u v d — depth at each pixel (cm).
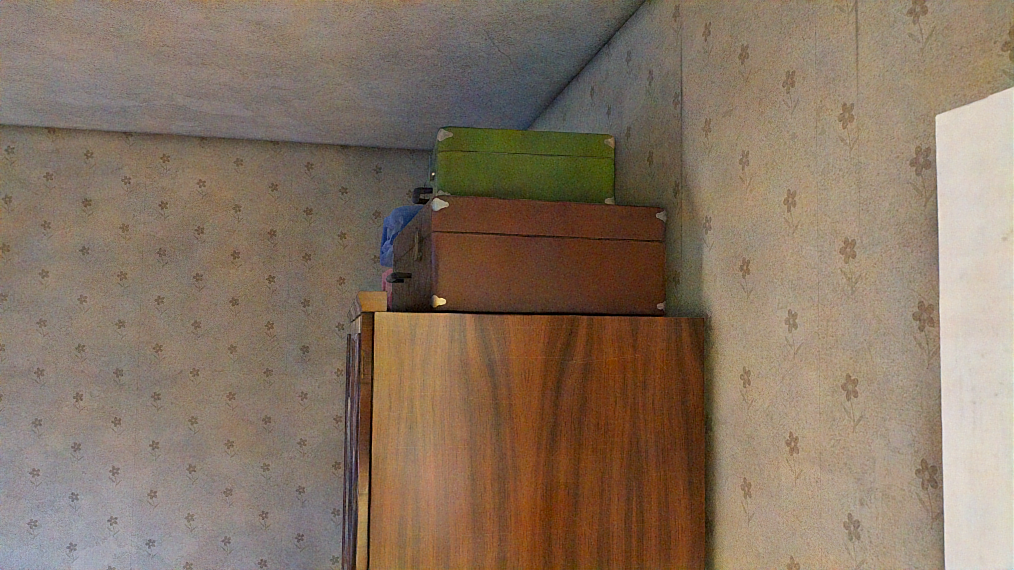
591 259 136.8
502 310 132.5
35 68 223.0
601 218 137.7
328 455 301.6
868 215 98.5
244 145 301.4
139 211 292.3
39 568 278.9
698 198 145.4
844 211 103.2
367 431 124.3
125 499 286.0
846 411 101.8
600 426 132.1
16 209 283.7
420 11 180.5
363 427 124.2
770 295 120.4
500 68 218.3
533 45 200.8
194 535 290.1
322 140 301.9
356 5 177.7
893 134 94.4
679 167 153.8
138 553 285.9
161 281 292.6
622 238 138.4
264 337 299.1
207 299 295.6
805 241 111.7
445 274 130.4
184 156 296.7
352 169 309.4
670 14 159.9
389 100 249.4
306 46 203.4
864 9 100.2
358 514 123.3
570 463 130.7
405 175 313.6
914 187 90.7
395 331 125.9
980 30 81.8
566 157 146.7
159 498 288.3
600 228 137.5
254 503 295.1
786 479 114.9
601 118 201.0
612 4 175.5
